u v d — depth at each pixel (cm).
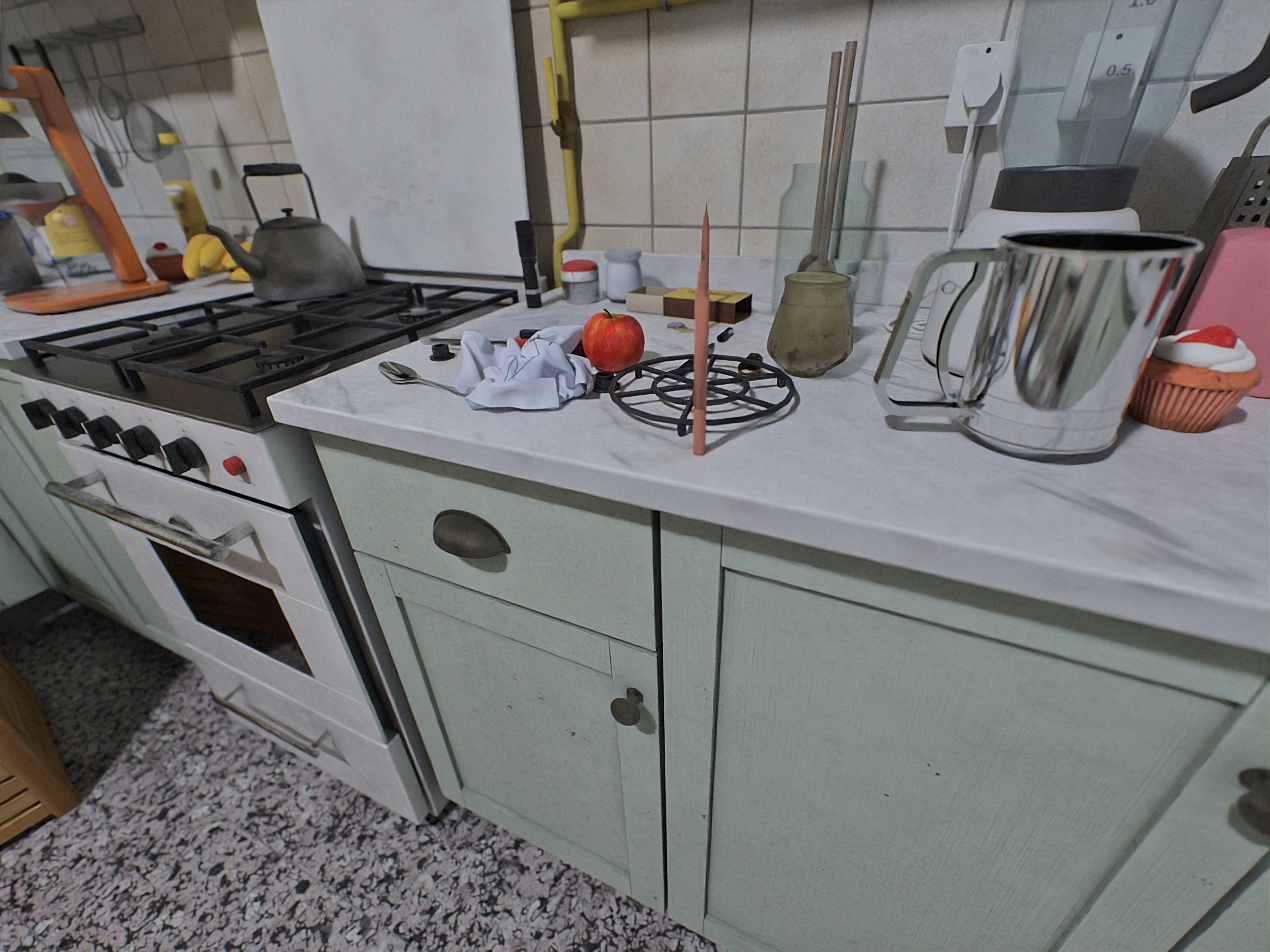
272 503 67.7
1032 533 34.1
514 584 60.6
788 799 58.7
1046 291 36.1
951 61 68.7
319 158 109.5
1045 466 40.9
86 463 87.0
